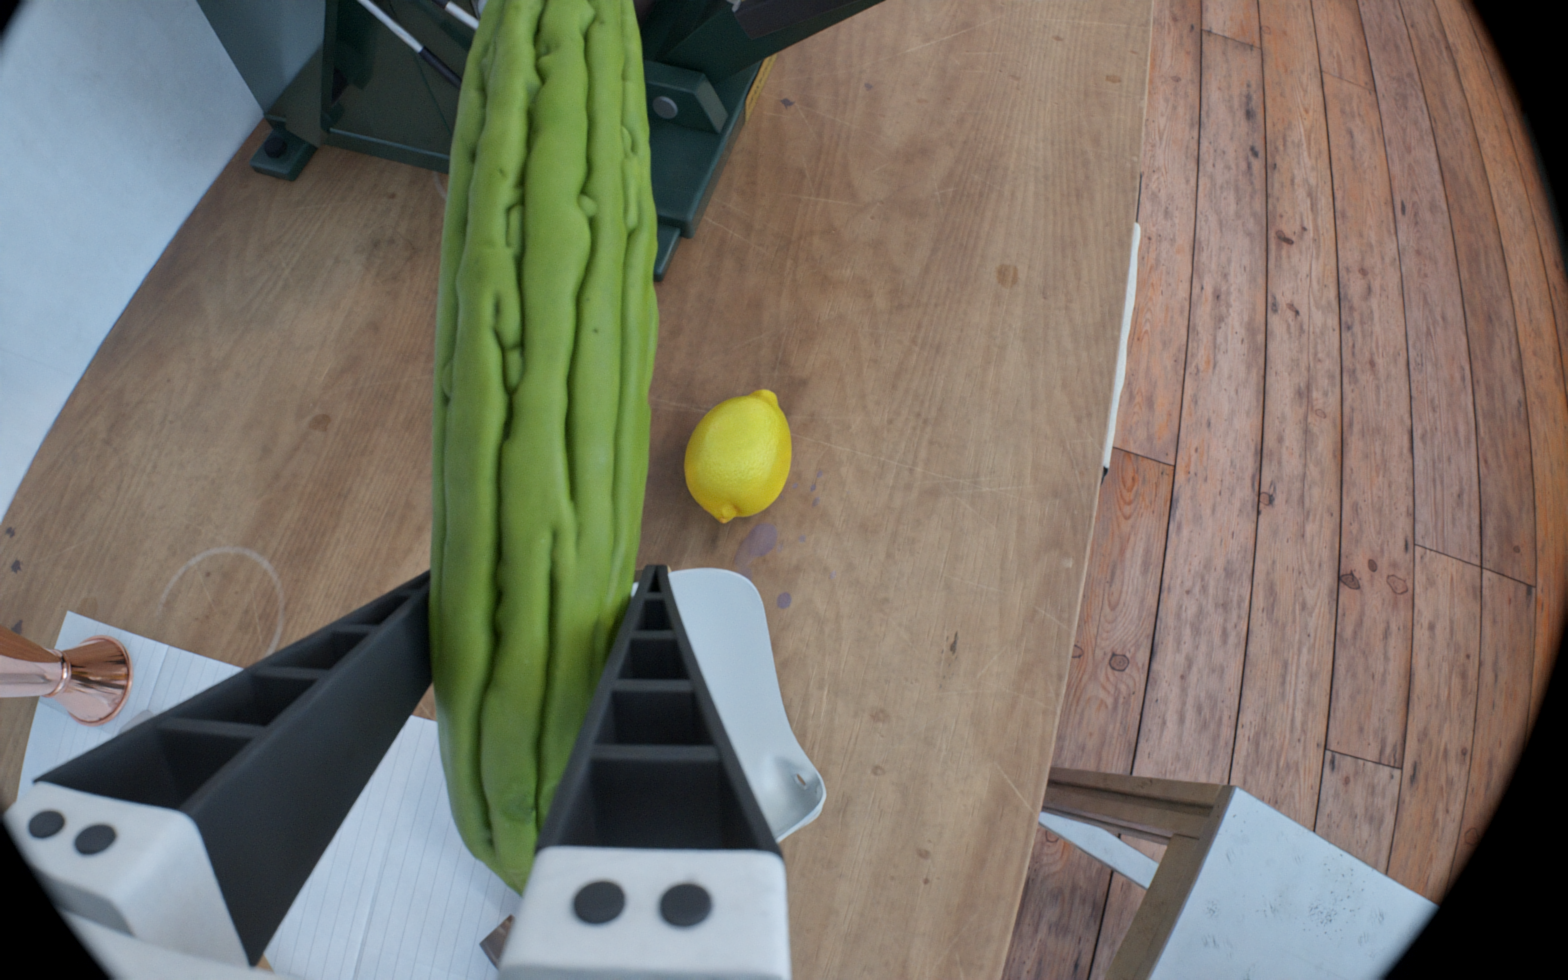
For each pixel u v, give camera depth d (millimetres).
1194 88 1579
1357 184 1483
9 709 330
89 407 399
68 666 308
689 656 98
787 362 409
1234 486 1216
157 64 394
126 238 414
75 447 389
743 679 334
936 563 366
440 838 316
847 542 370
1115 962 443
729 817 73
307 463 386
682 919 54
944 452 388
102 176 384
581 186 117
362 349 412
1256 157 1503
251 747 74
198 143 444
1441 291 1379
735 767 74
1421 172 1507
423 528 372
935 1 524
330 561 365
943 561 366
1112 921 966
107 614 352
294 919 300
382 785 324
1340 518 1196
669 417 396
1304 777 1033
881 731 336
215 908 63
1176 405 1274
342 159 467
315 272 433
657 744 91
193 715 81
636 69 132
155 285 431
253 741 75
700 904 55
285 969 291
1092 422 395
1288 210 1449
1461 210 1469
